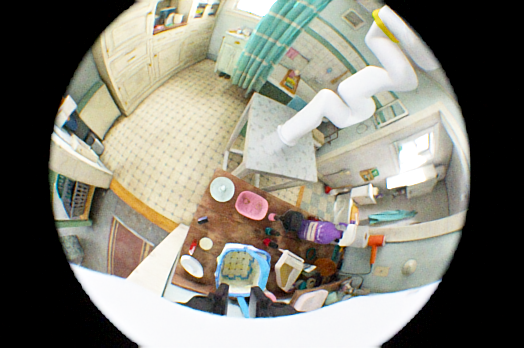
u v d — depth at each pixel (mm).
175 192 1015
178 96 1204
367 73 165
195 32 773
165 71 982
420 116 307
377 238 465
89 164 284
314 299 223
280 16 398
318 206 1815
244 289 284
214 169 1250
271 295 274
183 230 800
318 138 1407
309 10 266
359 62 854
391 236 409
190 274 286
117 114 690
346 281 333
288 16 382
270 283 398
